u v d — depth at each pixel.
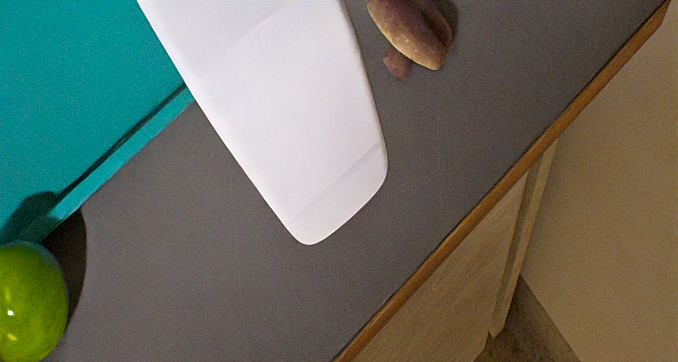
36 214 0.750
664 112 0.941
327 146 0.394
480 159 0.750
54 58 0.774
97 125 0.762
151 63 0.770
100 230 0.749
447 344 1.325
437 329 1.213
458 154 0.751
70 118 0.764
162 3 0.389
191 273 0.740
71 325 0.736
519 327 1.633
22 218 0.750
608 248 1.213
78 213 0.752
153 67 0.770
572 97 0.757
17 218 0.750
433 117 0.757
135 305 0.737
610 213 1.157
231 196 0.751
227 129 0.375
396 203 0.745
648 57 0.915
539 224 1.369
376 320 0.730
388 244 0.739
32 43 0.777
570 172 1.193
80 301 0.739
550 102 0.756
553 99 0.757
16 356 0.690
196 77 0.376
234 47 0.376
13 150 0.761
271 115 0.378
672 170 0.984
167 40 0.385
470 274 1.151
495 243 1.144
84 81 0.769
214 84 0.375
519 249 1.309
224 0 0.383
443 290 1.101
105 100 0.766
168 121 0.743
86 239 0.748
